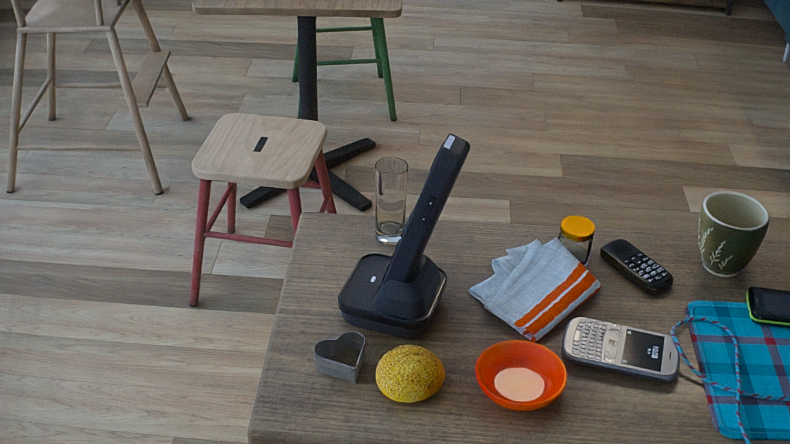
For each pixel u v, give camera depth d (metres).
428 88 3.813
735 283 1.180
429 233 1.011
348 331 1.085
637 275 1.164
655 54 4.175
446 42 4.176
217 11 2.590
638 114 3.710
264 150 2.533
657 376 1.022
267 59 3.982
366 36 4.198
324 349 1.045
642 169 3.376
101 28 2.869
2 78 3.800
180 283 2.767
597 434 0.969
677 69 4.062
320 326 1.090
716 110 3.771
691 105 3.795
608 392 1.019
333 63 3.443
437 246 1.222
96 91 3.717
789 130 3.667
